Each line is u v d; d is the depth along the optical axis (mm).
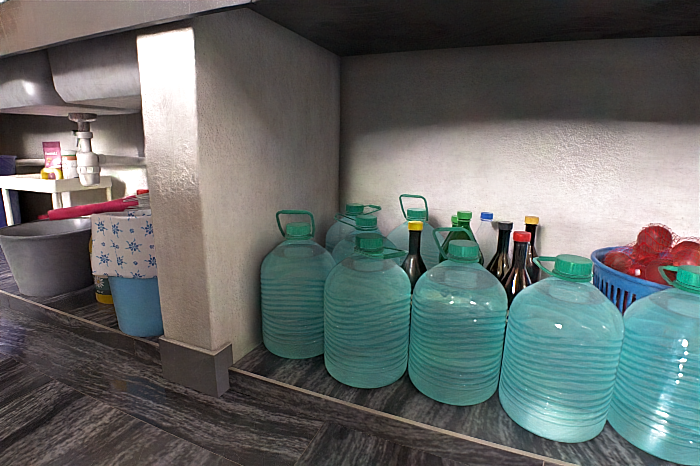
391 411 649
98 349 913
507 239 1048
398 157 1126
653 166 878
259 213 838
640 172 891
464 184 1066
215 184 702
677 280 547
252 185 805
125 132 1569
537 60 932
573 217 971
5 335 959
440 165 1082
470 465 591
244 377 753
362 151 1167
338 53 1092
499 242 1059
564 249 995
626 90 870
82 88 875
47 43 719
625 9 674
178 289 743
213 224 708
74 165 1552
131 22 619
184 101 644
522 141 984
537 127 963
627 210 918
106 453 598
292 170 947
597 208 944
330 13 758
